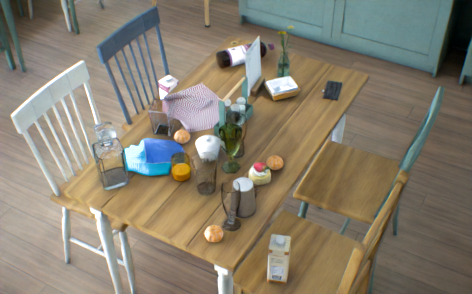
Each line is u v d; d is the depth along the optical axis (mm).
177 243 2019
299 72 2723
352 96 2584
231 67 2763
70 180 2667
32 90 3945
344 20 4026
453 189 3210
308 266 2297
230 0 4776
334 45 4249
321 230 2427
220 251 1984
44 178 3337
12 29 3880
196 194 2177
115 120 3698
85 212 2530
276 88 2597
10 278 2846
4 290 2797
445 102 3761
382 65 4071
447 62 4081
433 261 2867
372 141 3506
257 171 2188
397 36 3898
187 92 2628
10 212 3156
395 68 4042
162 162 2254
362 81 2662
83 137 3587
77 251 2956
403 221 3054
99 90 3930
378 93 3843
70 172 3368
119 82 3991
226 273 2075
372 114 3689
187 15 4617
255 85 2603
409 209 3112
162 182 2225
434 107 2309
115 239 3007
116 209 2131
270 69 2745
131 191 2195
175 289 2781
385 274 2818
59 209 3164
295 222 2461
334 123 2455
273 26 4419
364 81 2664
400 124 3614
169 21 4557
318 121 2466
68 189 2209
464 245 2933
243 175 2247
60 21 4591
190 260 2901
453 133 3543
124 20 4582
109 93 3904
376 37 3979
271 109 2530
